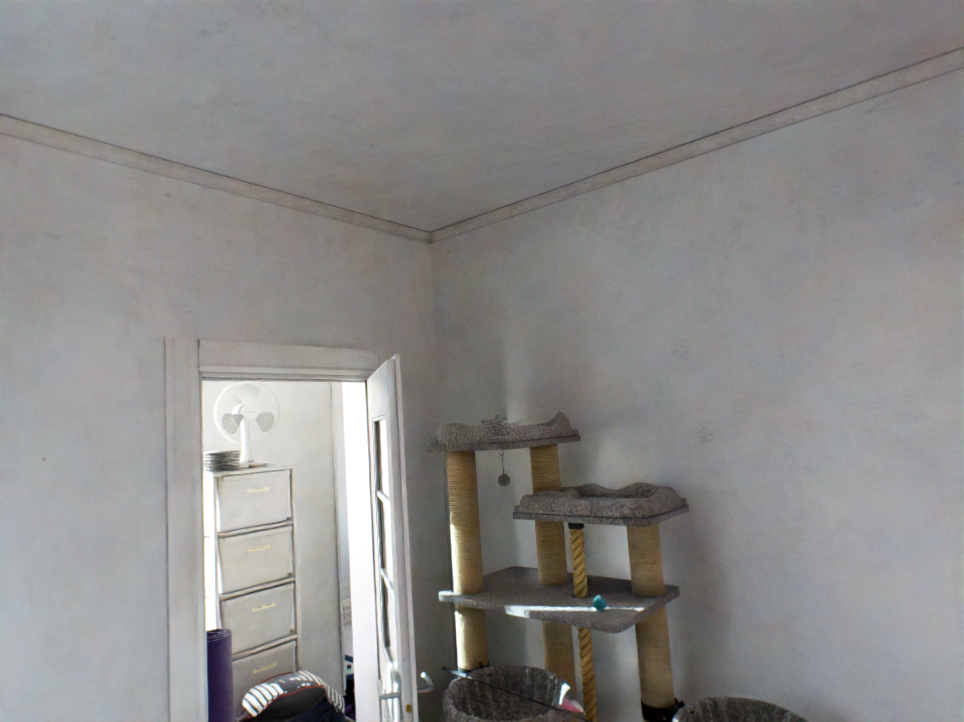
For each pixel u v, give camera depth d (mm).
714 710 1928
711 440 2132
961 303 1705
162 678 1903
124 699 1818
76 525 1777
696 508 2156
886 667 1784
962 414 1694
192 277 2122
